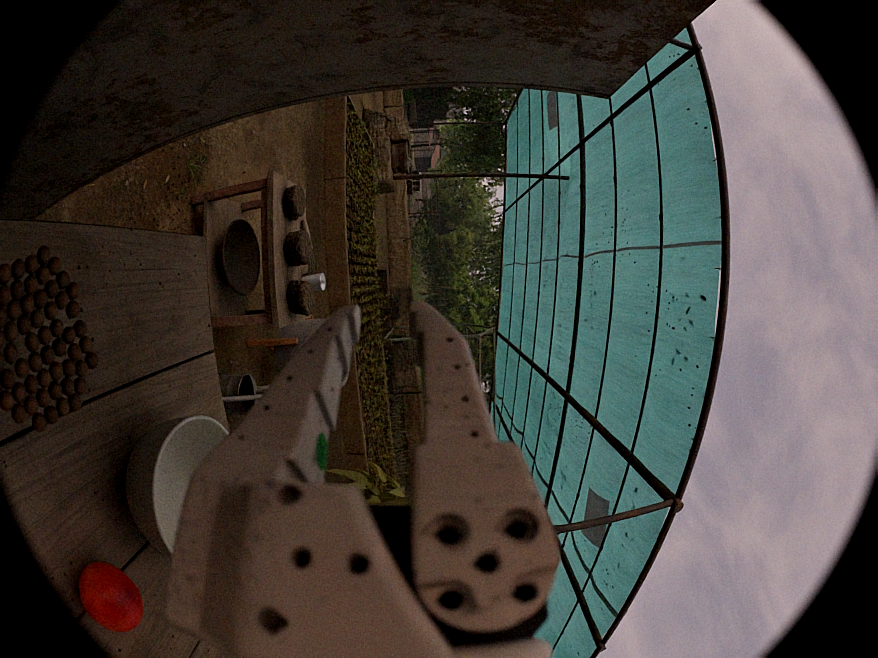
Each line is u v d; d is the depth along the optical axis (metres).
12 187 0.203
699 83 1.671
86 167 0.298
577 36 0.228
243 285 1.568
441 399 0.079
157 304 0.278
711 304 1.974
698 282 2.089
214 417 0.369
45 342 0.097
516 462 0.055
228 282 1.372
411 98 11.917
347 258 3.480
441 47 0.265
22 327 0.081
